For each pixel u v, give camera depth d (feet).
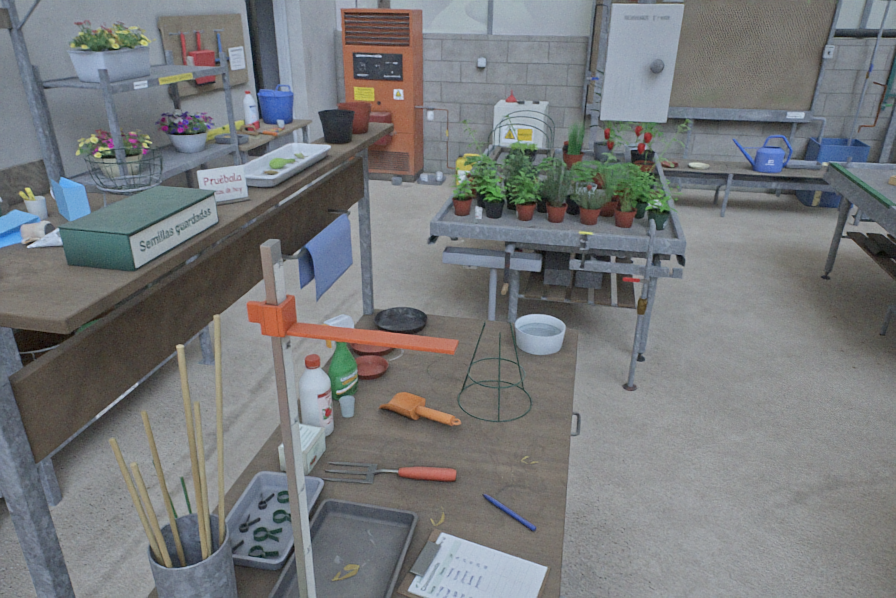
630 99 5.702
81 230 2.776
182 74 11.648
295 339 12.066
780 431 9.673
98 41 10.272
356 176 6.222
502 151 15.759
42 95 10.228
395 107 21.328
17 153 10.453
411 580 3.860
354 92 21.412
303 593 2.844
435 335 6.656
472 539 4.166
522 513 4.379
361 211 6.584
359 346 6.422
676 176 19.714
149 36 13.193
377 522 4.275
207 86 15.091
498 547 4.109
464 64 21.711
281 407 2.442
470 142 22.730
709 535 7.790
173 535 3.064
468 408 5.482
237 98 16.606
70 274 2.774
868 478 8.768
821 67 19.314
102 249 2.793
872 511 8.211
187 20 14.156
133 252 2.786
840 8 18.620
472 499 4.494
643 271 10.004
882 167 14.398
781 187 18.506
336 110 5.379
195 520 3.128
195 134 12.866
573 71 21.096
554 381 5.883
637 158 13.950
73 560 7.373
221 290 4.048
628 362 11.432
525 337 6.288
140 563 7.332
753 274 15.141
